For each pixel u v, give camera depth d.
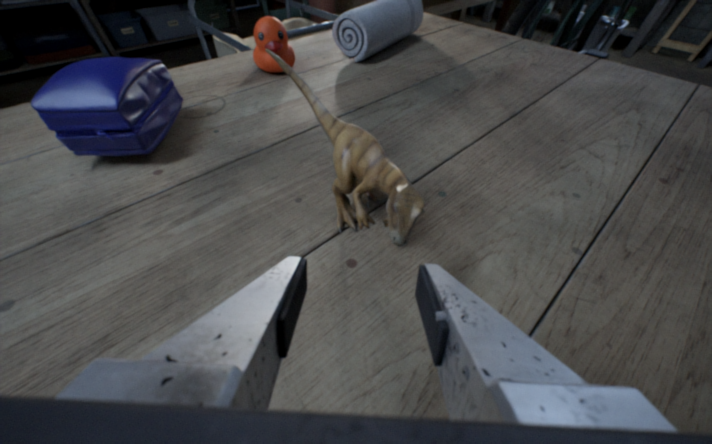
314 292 0.223
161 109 0.337
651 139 0.382
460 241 0.260
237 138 0.365
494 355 0.059
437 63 0.552
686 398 0.179
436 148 0.359
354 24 0.497
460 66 0.544
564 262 0.246
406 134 0.379
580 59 0.582
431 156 0.347
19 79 2.334
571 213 0.286
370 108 0.426
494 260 0.246
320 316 0.210
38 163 0.324
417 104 0.437
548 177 0.324
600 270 0.241
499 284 0.231
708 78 2.620
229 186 0.304
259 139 0.365
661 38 3.122
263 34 0.450
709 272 0.242
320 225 0.269
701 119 0.422
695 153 0.362
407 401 0.175
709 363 0.193
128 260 0.239
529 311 0.216
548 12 3.372
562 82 0.505
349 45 0.527
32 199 0.285
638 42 2.839
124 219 0.270
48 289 0.220
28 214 0.272
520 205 0.293
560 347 0.198
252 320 0.066
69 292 0.219
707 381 0.186
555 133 0.388
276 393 0.177
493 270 0.240
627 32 2.941
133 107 0.293
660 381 0.185
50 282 0.224
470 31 0.698
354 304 0.217
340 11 1.524
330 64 0.543
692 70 2.746
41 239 0.252
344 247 0.253
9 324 0.202
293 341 0.198
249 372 0.055
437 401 0.175
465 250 0.253
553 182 0.318
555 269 0.241
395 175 0.183
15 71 2.176
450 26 0.725
